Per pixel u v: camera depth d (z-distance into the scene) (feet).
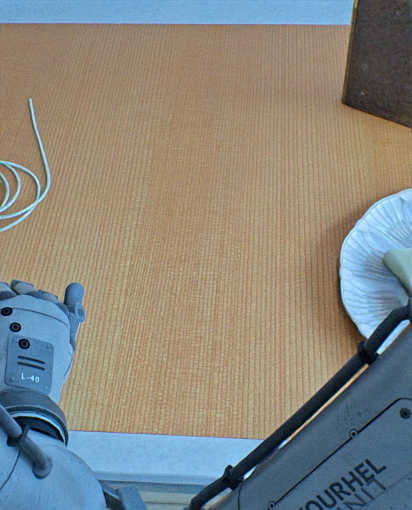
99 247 3.099
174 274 2.991
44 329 1.830
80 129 3.588
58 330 1.858
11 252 3.101
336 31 4.025
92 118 3.637
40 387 1.735
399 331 2.725
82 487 1.483
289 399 2.611
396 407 1.026
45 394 1.742
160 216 3.199
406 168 3.327
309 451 1.102
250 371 2.689
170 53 3.956
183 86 3.770
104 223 3.185
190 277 2.978
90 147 3.501
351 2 4.213
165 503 5.124
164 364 2.723
